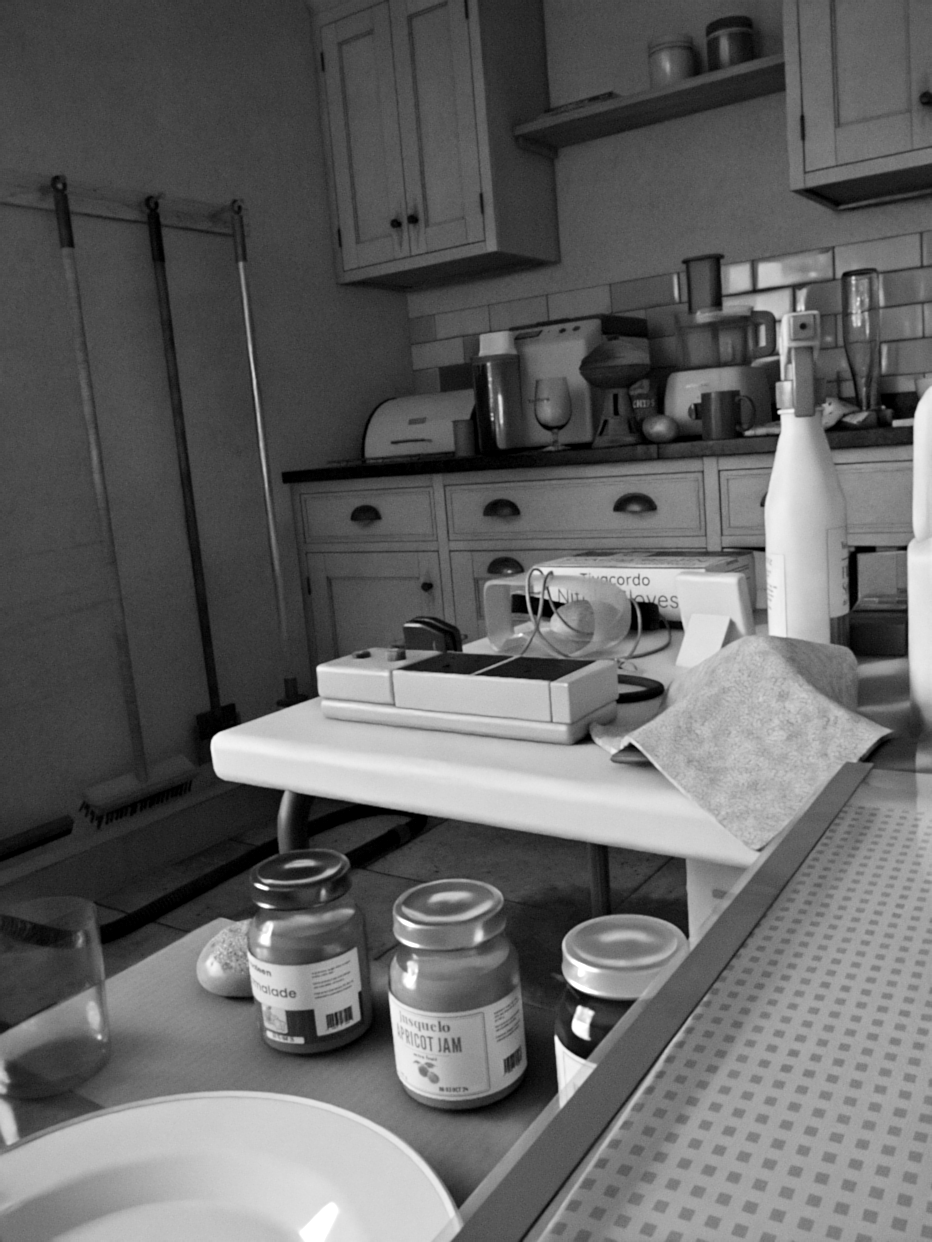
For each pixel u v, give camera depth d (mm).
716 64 2425
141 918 2179
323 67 2846
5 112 2136
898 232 2409
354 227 2893
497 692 727
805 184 2195
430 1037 538
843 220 2473
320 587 2846
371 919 2146
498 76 2634
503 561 2472
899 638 873
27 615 2217
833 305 2516
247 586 2730
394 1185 451
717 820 568
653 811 600
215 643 2646
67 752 2305
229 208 2526
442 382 3211
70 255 2176
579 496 2341
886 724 692
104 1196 473
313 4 2818
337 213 2918
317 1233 442
